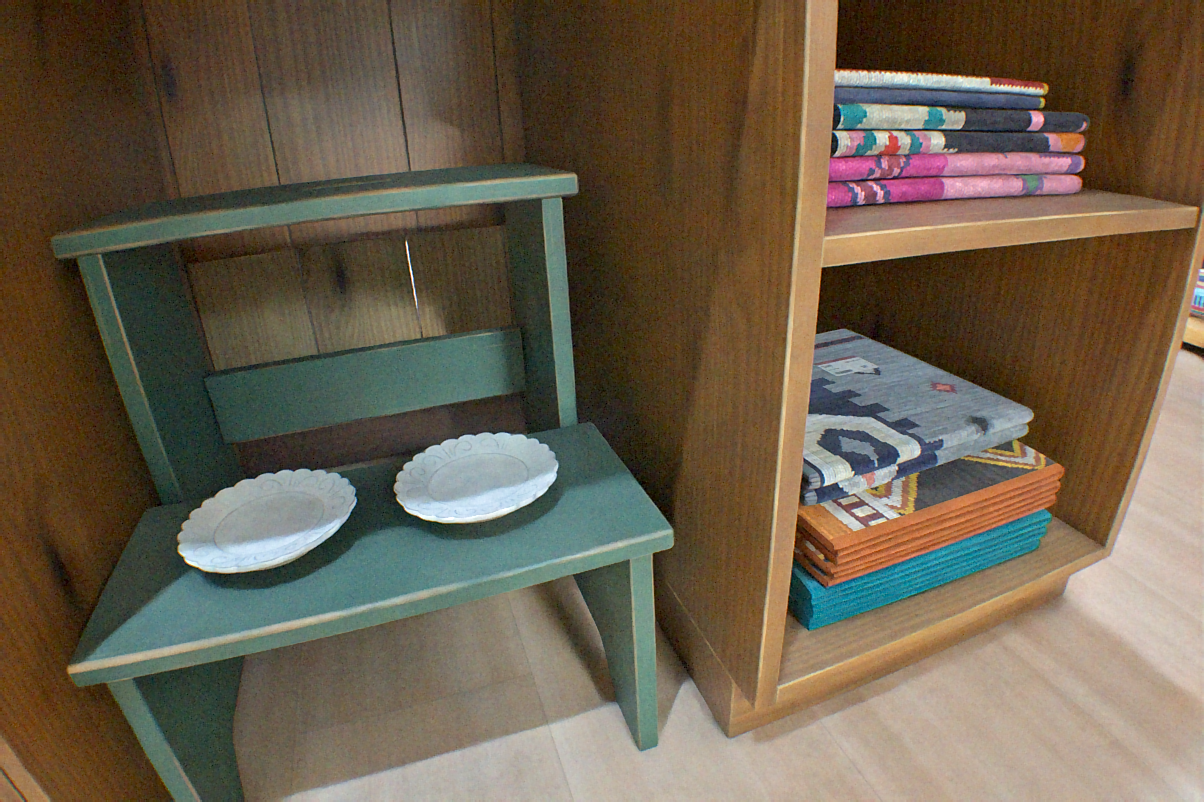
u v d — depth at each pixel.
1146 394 0.543
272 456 1.004
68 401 0.458
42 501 0.397
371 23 0.772
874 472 0.557
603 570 0.552
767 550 0.426
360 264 0.932
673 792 0.508
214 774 0.453
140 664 0.357
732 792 0.505
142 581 0.421
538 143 0.820
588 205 0.665
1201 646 0.577
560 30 0.650
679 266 0.479
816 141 0.317
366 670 0.644
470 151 0.875
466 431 1.103
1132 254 0.533
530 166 0.635
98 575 0.455
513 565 0.429
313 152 0.808
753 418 0.413
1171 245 0.496
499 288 1.017
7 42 0.387
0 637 0.316
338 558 0.443
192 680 0.460
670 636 0.657
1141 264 0.527
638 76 0.487
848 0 0.813
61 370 0.454
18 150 0.414
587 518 0.475
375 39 0.781
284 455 1.010
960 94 0.498
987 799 0.472
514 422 1.128
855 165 0.434
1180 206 0.463
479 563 0.433
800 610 0.548
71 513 0.434
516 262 0.688
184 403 0.570
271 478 0.504
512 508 0.450
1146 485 0.864
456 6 0.798
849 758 0.525
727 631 0.513
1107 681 0.562
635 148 0.519
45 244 0.450
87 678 0.348
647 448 0.622
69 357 0.470
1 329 0.377
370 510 0.499
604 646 0.604
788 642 0.530
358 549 0.452
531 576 0.430
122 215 0.491
